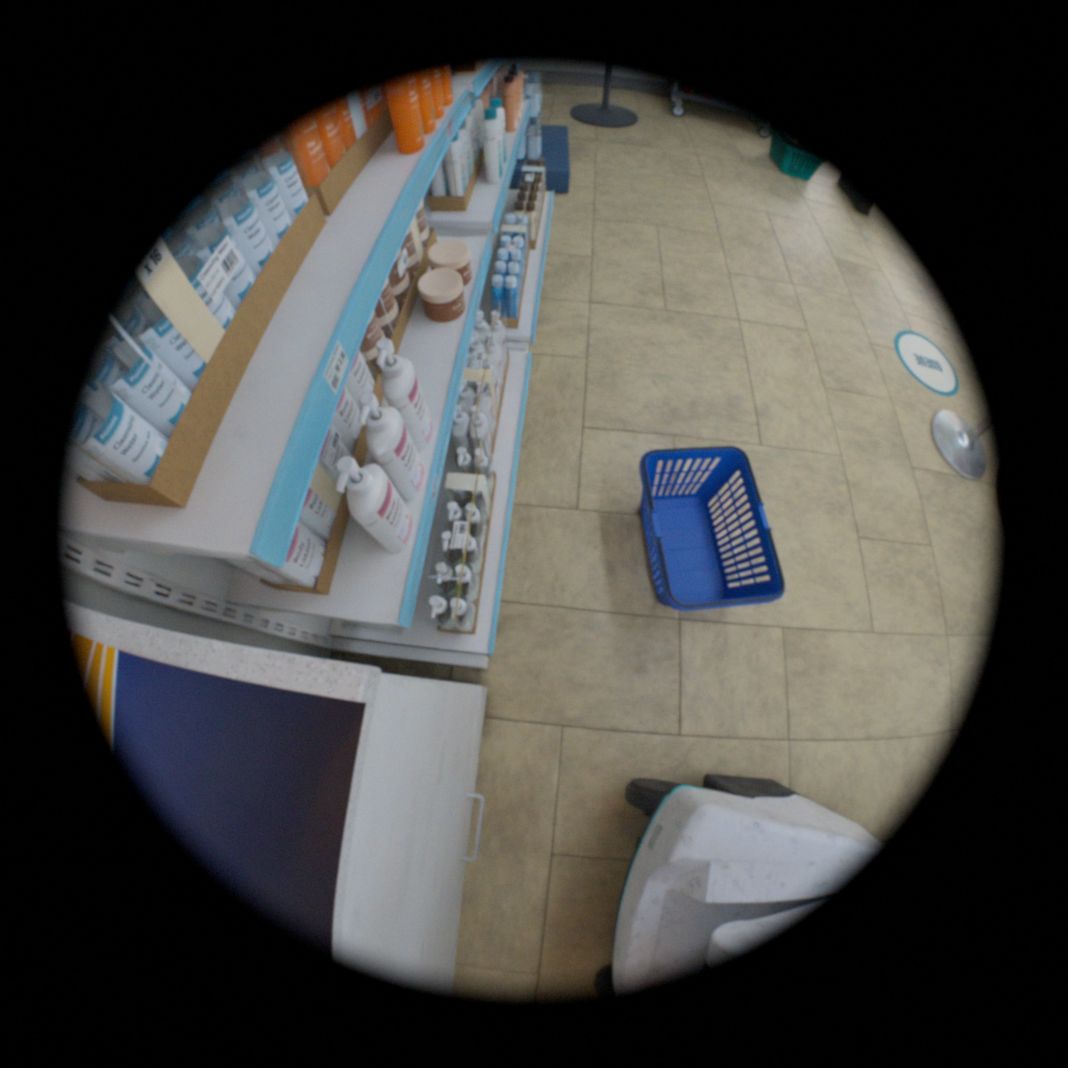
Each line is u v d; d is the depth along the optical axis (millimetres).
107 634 241
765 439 1364
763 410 1409
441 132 565
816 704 1050
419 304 863
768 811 701
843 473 1318
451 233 1021
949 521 1254
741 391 1440
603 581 1181
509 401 1231
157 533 312
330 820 206
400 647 988
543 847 933
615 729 1036
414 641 972
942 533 1237
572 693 1069
